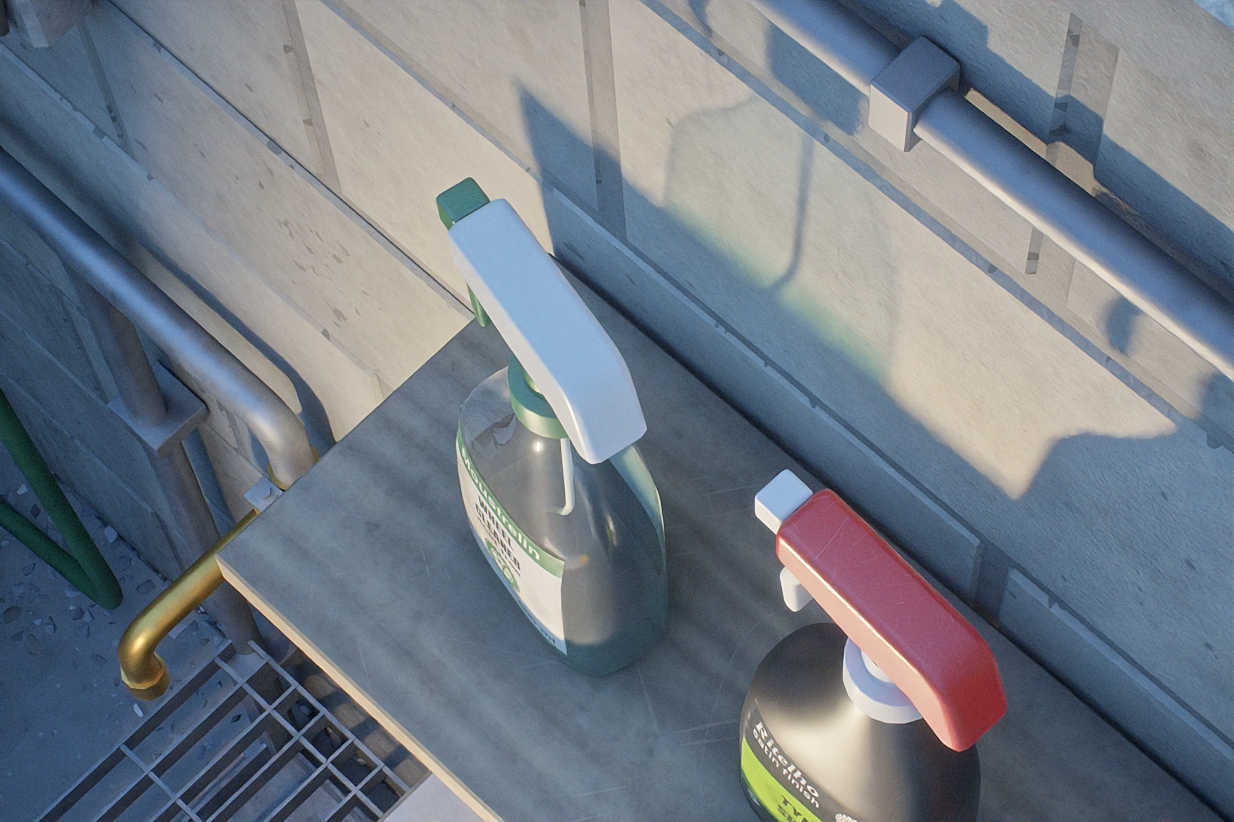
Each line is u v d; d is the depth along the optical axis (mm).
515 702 1141
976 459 1054
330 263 1498
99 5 1476
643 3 987
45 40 1455
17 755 2573
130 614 2628
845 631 918
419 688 1144
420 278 1401
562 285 947
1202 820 1114
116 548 2656
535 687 1143
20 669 2608
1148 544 996
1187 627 1021
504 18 1093
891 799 982
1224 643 1007
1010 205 842
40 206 1758
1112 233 827
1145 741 1129
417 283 1409
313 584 1164
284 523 1176
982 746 1129
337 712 2484
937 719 905
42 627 2625
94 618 2627
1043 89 828
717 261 1104
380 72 1238
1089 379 939
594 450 954
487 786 1126
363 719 2413
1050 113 835
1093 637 1098
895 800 982
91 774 2283
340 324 1569
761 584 1160
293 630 1157
